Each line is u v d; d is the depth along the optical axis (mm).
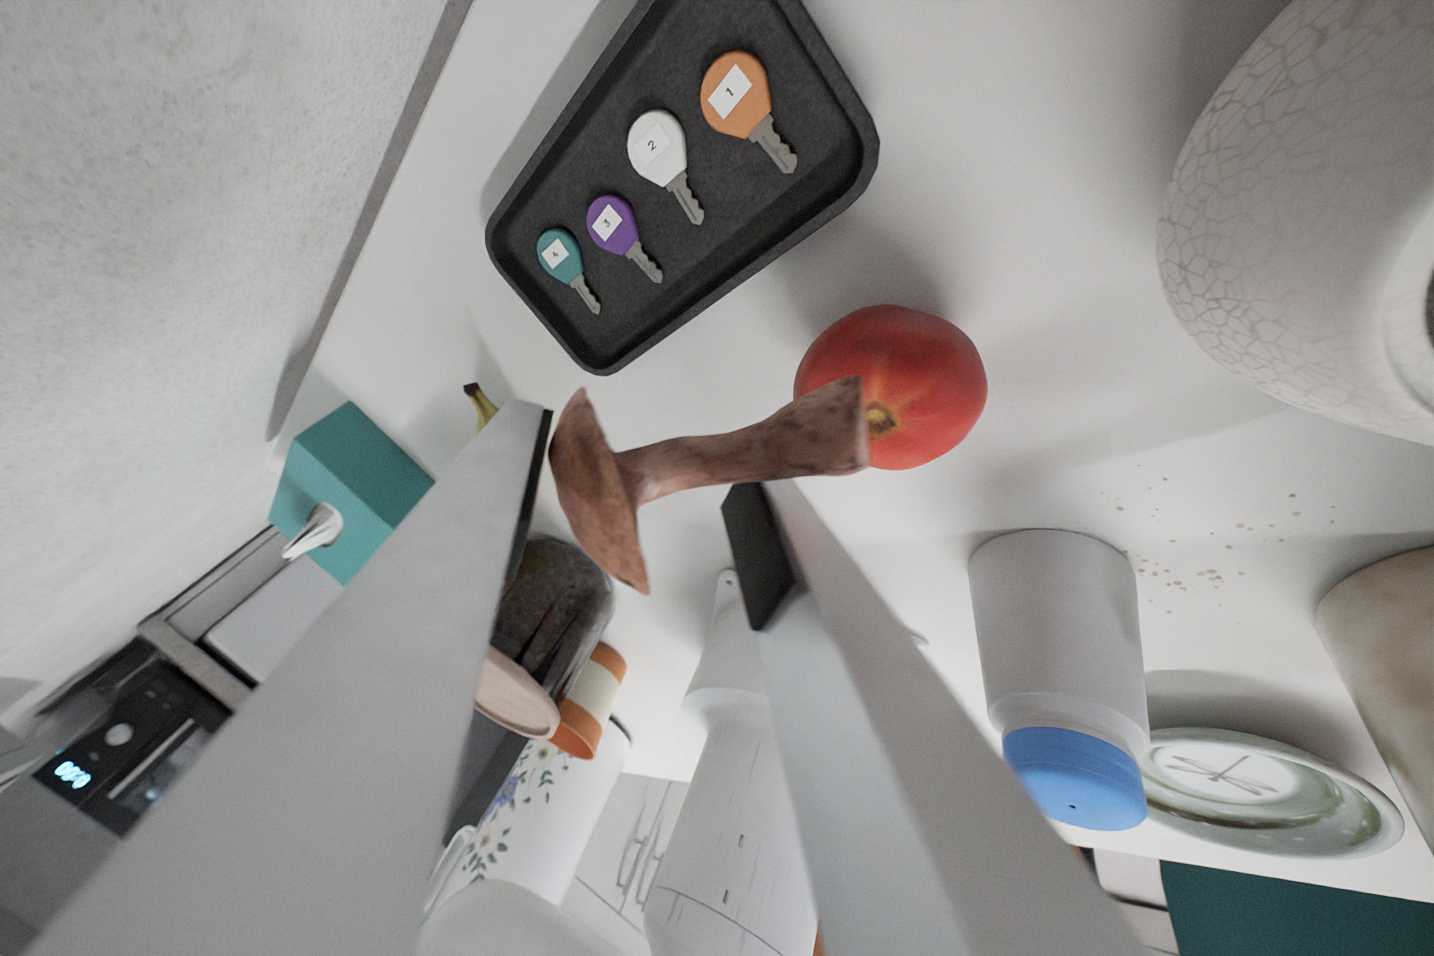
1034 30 153
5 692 766
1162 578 230
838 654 67
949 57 164
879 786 56
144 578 808
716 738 316
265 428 606
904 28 165
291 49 202
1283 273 111
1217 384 181
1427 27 90
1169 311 176
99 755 1149
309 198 292
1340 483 182
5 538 366
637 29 186
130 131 182
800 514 93
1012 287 192
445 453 442
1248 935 421
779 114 191
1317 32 105
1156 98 150
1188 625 237
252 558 1330
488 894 245
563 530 429
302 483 471
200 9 165
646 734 608
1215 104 124
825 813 63
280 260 324
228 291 311
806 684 72
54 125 162
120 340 275
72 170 179
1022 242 183
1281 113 108
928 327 181
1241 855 304
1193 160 128
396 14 226
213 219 250
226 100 200
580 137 228
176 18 162
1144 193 162
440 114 256
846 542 300
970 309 202
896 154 184
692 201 220
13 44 138
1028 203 176
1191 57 143
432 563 60
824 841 62
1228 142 119
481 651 53
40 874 1333
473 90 241
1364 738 231
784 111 190
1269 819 266
